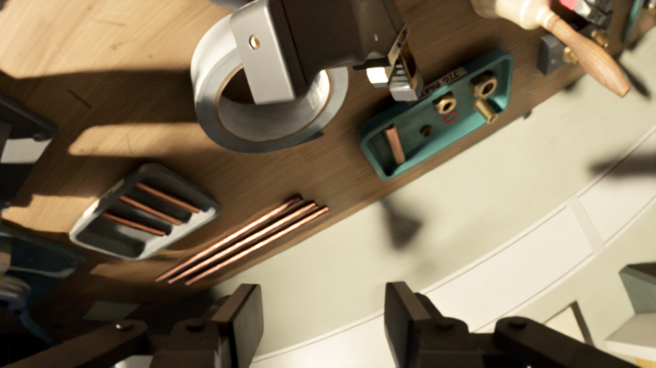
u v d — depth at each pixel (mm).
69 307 497
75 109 198
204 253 460
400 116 318
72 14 140
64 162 233
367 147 347
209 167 319
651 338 177
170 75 214
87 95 194
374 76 208
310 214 481
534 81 381
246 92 256
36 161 206
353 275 510
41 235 296
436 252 463
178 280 509
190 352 51
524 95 405
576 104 416
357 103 314
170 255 449
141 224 343
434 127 391
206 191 345
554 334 51
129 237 364
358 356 420
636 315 257
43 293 391
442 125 394
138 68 197
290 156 351
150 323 669
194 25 188
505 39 289
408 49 222
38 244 291
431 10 235
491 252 392
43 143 196
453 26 257
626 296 285
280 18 119
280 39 121
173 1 167
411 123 367
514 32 281
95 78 187
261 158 337
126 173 279
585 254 318
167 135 263
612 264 315
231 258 516
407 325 76
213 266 528
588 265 337
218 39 181
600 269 324
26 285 326
